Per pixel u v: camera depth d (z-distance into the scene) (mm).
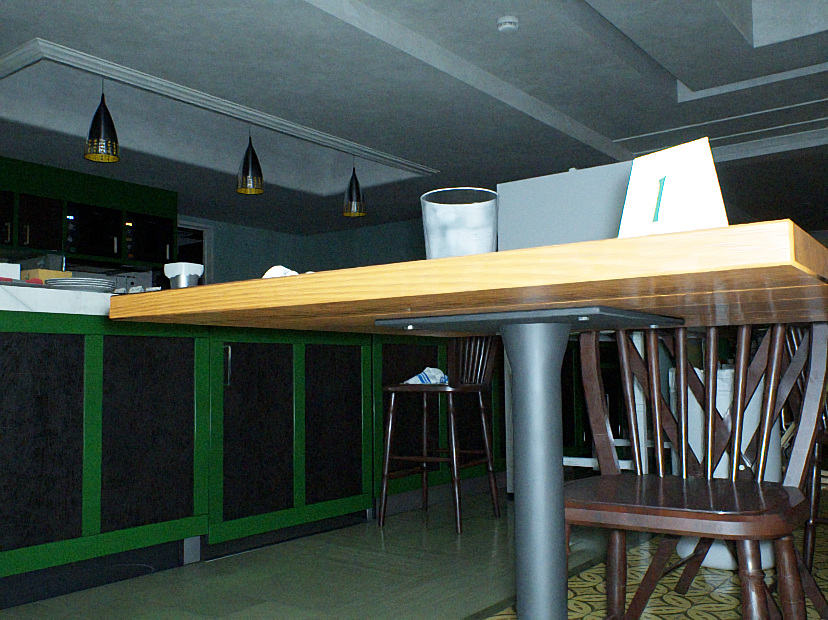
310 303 705
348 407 3402
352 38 3476
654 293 652
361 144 5098
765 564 2540
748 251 491
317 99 4247
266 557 2832
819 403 1395
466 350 3353
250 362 2980
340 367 3375
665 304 767
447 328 997
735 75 4300
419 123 4683
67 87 4821
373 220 7663
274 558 2815
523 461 928
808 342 2126
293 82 3993
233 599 2311
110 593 2393
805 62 4130
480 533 3196
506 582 2454
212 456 2808
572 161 5589
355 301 687
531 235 4093
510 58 4029
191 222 7349
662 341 6958
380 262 8978
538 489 918
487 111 4483
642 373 2010
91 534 2427
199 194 6450
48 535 2327
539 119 4653
